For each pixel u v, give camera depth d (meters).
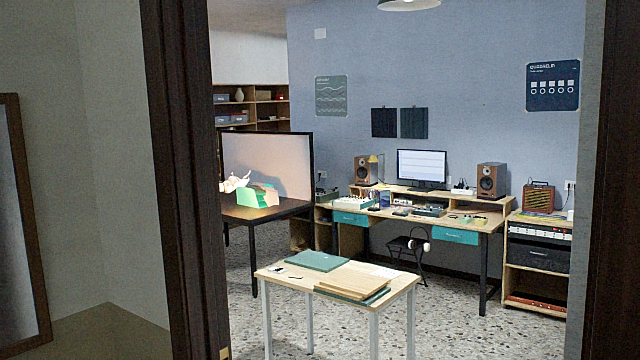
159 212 1.162
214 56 6.421
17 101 1.190
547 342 3.272
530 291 3.965
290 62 5.384
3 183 1.189
